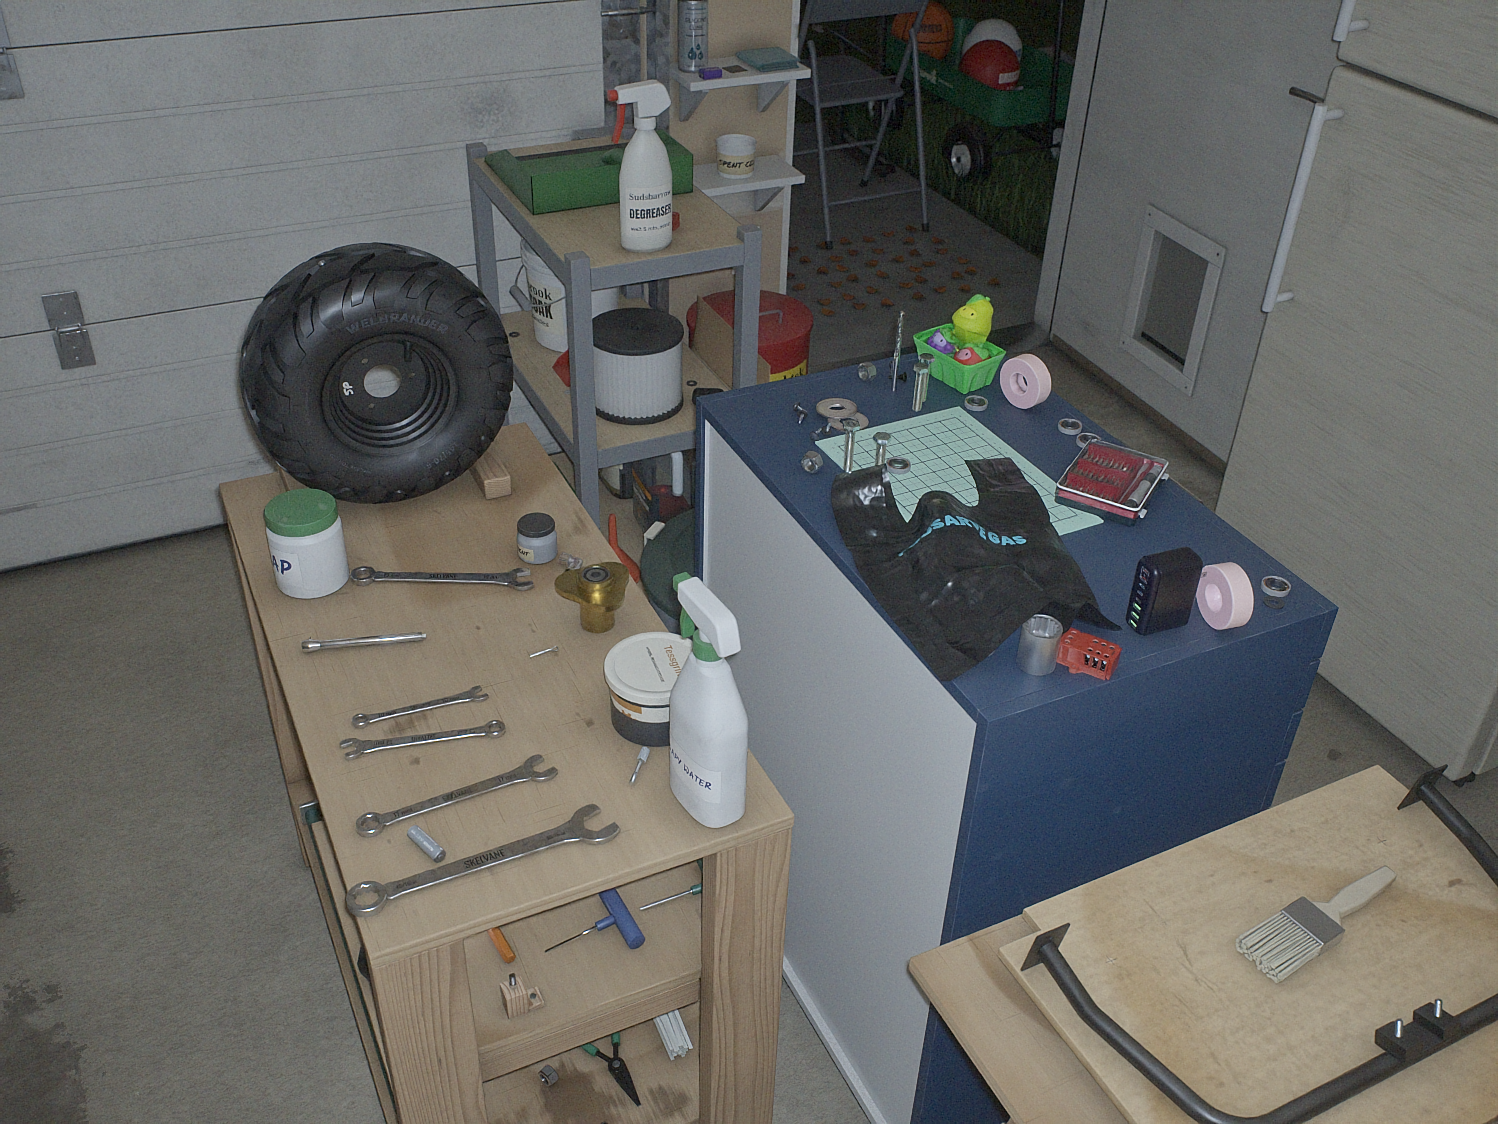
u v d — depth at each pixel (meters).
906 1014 1.734
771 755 1.954
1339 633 2.696
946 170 5.036
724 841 1.455
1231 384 3.388
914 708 1.522
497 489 1.951
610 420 2.677
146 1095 2.019
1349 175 2.428
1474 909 1.366
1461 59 2.185
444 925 1.348
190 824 2.448
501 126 2.955
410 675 1.646
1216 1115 1.152
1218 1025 1.247
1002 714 1.367
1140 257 3.587
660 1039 1.891
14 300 2.718
